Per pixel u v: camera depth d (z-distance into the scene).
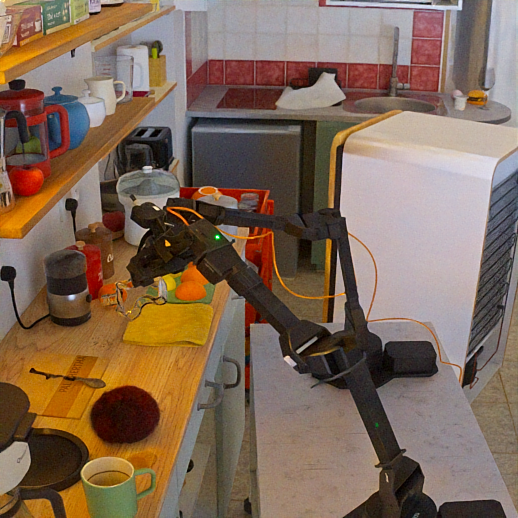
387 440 1.351
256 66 4.351
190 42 3.835
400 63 4.257
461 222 2.579
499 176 2.683
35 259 2.020
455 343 2.765
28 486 1.323
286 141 3.770
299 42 4.266
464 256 2.620
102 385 1.640
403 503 1.340
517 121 4.302
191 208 1.729
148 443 1.468
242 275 1.382
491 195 2.659
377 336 1.983
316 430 1.753
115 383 1.657
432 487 1.565
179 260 1.496
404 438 1.721
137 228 2.285
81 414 1.544
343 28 4.205
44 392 1.613
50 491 1.094
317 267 4.203
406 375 1.948
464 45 4.744
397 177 2.642
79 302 1.855
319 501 1.533
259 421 1.785
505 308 3.195
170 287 2.043
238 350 2.459
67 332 1.855
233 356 2.338
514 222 2.928
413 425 1.766
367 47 4.238
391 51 4.233
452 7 3.739
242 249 2.315
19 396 1.051
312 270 4.222
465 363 2.790
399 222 2.704
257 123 3.902
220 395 1.766
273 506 1.520
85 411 1.561
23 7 1.506
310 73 4.213
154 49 3.393
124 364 1.727
